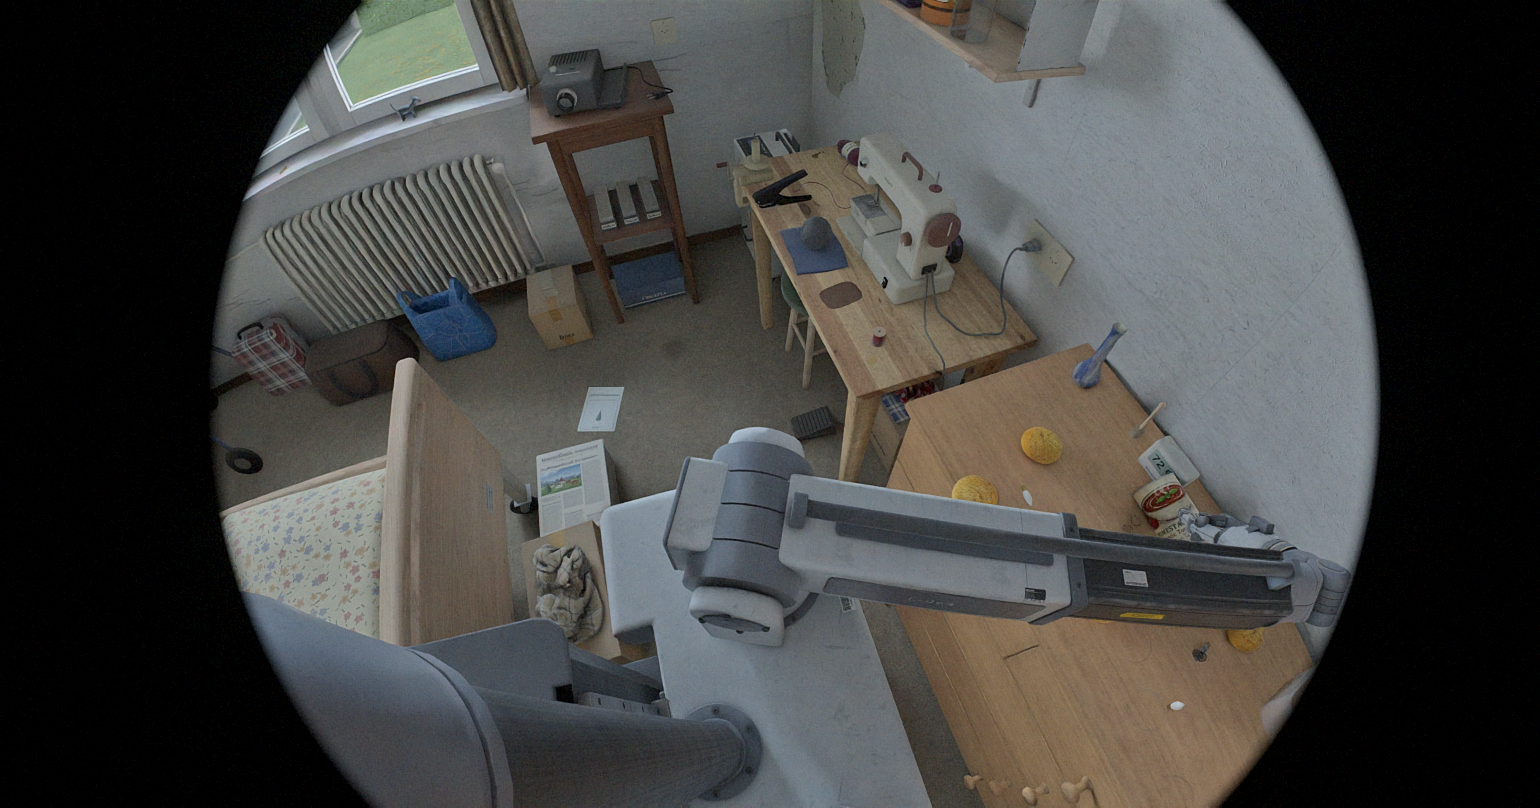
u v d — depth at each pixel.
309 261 1.765
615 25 1.685
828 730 0.489
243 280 1.755
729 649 0.533
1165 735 0.664
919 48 1.350
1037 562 0.429
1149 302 0.926
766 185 1.598
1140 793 0.621
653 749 0.185
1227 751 0.637
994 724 1.047
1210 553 0.454
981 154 1.262
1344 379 0.604
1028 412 0.987
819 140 2.247
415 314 1.933
